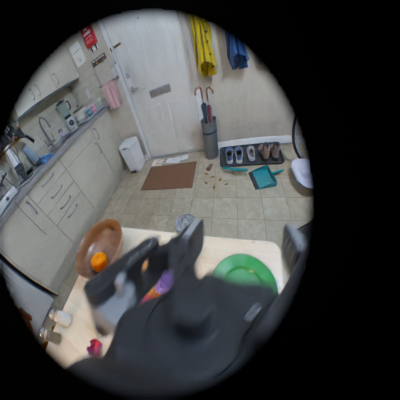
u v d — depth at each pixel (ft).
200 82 5.042
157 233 1.798
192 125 6.229
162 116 6.424
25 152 4.363
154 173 7.176
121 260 0.280
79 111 6.759
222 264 1.259
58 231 4.957
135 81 5.795
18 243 3.763
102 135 6.774
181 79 5.201
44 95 4.940
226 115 5.452
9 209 3.462
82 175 5.855
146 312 0.171
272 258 1.144
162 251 0.323
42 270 4.397
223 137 6.063
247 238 3.676
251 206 4.168
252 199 4.291
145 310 0.174
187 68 4.885
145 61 5.168
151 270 0.339
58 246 4.945
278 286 1.001
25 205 3.974
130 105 6.543
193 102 5.602
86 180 6.036
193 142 6.725
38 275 4.266
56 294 4.928
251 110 4.968
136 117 6.846
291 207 3.601
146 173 7.501
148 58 5.068
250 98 4.727
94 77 6.159
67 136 6.523
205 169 5.953
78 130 5.748
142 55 5.050
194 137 6.551
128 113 6.889
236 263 1.221
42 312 4.228
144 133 7.320
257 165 5.003
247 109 5.006
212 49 3.890
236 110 5.190
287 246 0.280
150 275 0.333
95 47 5.257
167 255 0.321
